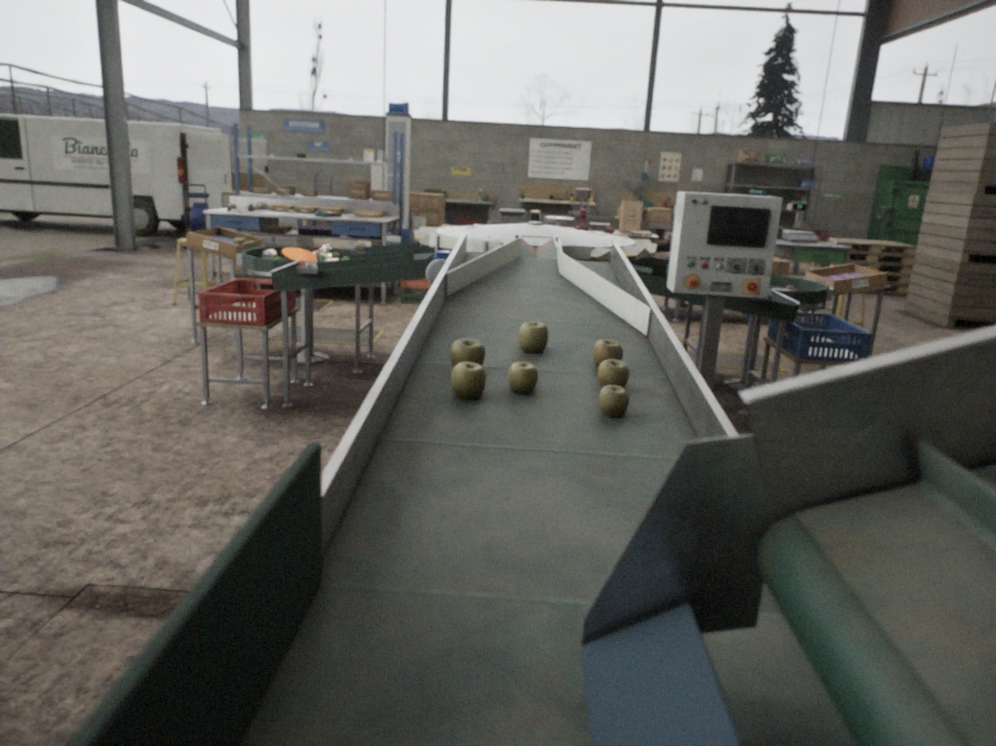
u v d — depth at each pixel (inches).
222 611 24.48
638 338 82.95
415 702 30.04
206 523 122.48
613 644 30.44
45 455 145.55
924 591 22.84
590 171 619.36
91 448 150.12
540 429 57.86
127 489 133.05
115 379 195.33
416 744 27.88
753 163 591.36
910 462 28.81
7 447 148.88
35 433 156.23
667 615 30.45
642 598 31.04
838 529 27.27
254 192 348.01
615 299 91.60
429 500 46.60
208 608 23.30
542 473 50.85
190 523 122.18
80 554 111.14
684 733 24.47
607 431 58.15
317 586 36.74
